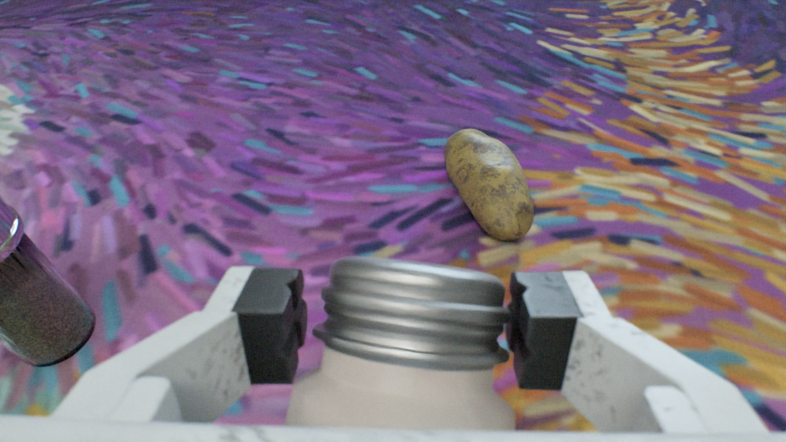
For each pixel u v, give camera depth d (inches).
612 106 16.19
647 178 13.69
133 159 15.18
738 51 18.50
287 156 14.97
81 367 10.25
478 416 3.29
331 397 3.32
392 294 3.33
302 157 14.91
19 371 10.22
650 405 2.54
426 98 16.92
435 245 12.27
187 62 19.43
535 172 14.03
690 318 10.53
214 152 15.26
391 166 14.45
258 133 15.87
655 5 21.57
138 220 13.28
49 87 18.57
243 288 3.58
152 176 14.57
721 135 14.92
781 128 15.07
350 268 3.55
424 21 21.15
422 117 16.13
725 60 18.06
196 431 2.07
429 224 12.77
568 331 3.35
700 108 15.95
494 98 16.76
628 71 17.71
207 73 18.74
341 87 17.63
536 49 19.07
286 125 16.11
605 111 16.01
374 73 18.23
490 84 17.40
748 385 9.43
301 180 14.17
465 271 3.49
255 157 15.00
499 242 12.25
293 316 3.65
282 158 14.91
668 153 14.41
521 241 12.25
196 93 17.75
